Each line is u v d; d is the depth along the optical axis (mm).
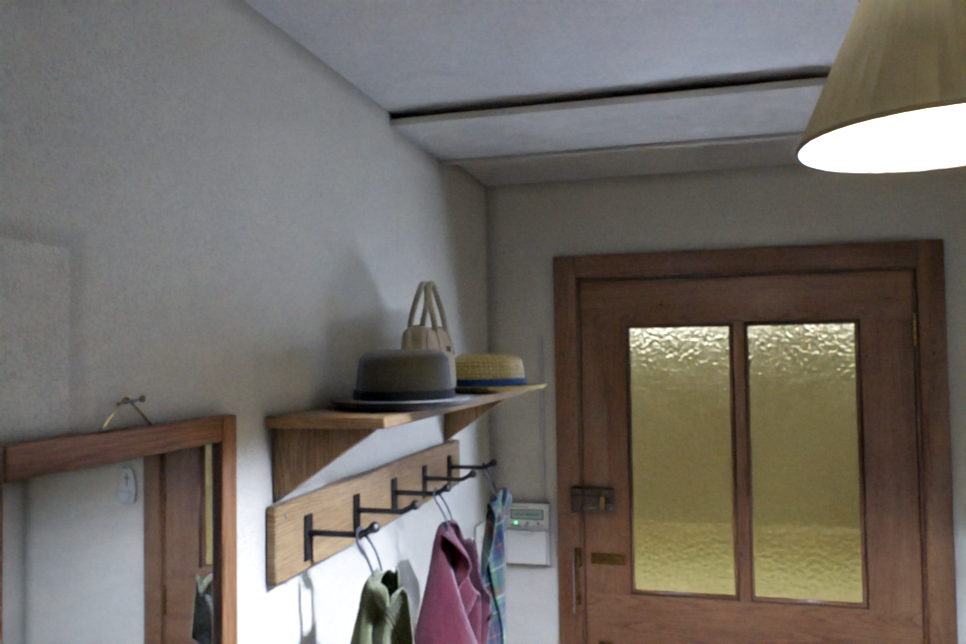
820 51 1441
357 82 1567
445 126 1775
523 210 2523
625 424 2420
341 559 1475
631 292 2428
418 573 1867
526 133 1842
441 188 2106
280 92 1299
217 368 1111
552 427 2477
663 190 2412
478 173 2378
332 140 1481
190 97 1067
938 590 2171
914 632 2199
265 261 1242
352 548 1522
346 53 1416
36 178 815
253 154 1215
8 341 777
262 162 1240
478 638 1626
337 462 1468
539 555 2434
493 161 2065
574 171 2371
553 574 2462
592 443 2444
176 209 1032
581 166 2308
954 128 1017
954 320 2197
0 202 772
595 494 2413
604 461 2433
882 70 833
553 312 2488
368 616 1241
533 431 2492
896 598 2213
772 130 1849
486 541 1927
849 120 839
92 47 895
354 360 1551
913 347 2216
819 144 1014
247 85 1204
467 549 1659
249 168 1204
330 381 1449
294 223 1334
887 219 2249
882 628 2220
